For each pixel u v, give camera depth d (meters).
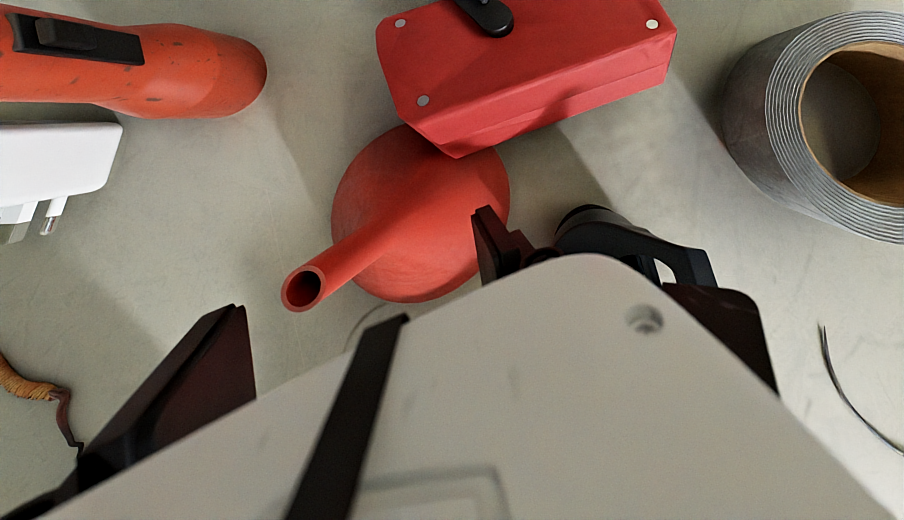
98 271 0.215
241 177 0.222
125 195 0.220
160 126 0.225
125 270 0.215
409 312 0.213
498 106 0.165
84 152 0.208
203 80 0.196
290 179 0.222
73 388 0.208
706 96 0.234
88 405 0.207
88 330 0.211
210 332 0.096
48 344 0.210
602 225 0.169
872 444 0.211
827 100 0.235
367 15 0.237
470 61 0.170
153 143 0.224
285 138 0.225
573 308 0.056
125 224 0.218
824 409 0.212
